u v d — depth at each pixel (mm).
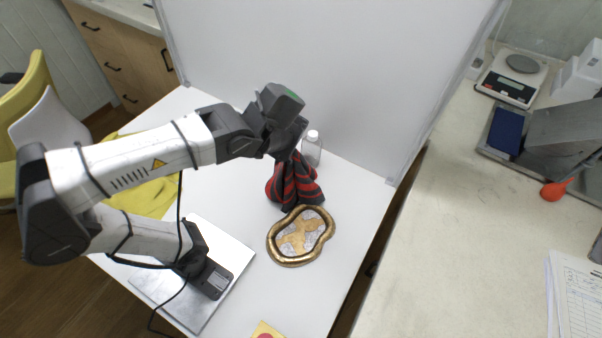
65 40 1769
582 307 626
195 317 625
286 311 654
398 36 569
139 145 358
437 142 957
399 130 728
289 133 544
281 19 683
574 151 833
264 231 765
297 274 703
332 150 923
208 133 390
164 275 673
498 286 691
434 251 735
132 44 1529
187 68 1029
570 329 599
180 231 517
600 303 632
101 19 1511
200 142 382
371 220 797
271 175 871
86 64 1934
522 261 730
